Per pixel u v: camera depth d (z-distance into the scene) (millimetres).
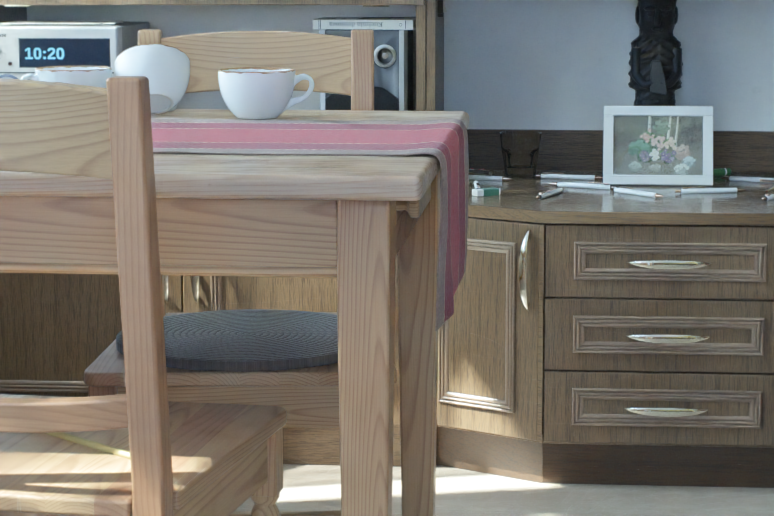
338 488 3424
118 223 1689
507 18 3896
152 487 1754
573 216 3314
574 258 3327
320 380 2297
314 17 3926
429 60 3588
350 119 2375
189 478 1835
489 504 3324
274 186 1790
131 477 1839
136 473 1754
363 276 1836
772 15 3852
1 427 1763
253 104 2357
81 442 1960
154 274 1706
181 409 2111
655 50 3778
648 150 3675
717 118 3893
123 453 1911
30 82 1671
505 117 3928
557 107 3916
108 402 1744
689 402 3355
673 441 3369
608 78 3898
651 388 3357
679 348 3337
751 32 3861
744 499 3352
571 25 3887
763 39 3861
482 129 3928
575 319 3343
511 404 3410
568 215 3314
